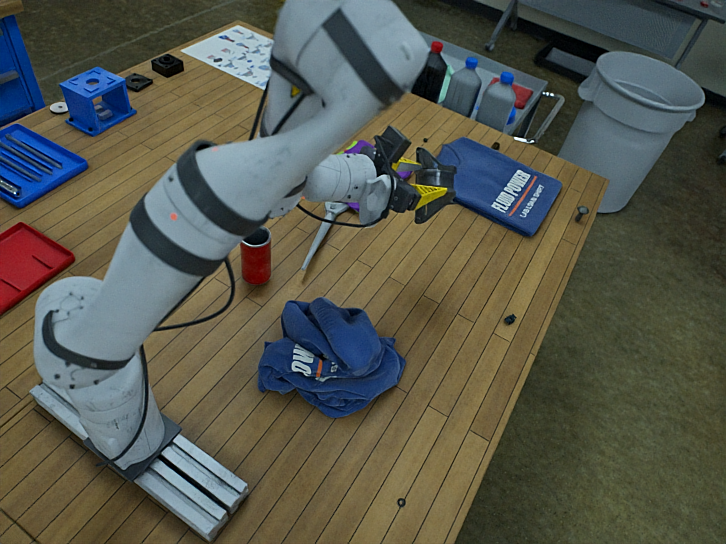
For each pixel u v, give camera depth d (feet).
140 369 2.119
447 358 3.321
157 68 5.002
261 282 3.474
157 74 5.029
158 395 2.875
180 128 4.507
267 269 3.424
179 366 3.011
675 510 5.933
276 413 2.908
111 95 4.449
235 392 2.956
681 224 9.647
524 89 6.582
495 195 4.439
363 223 2.595
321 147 1.370
